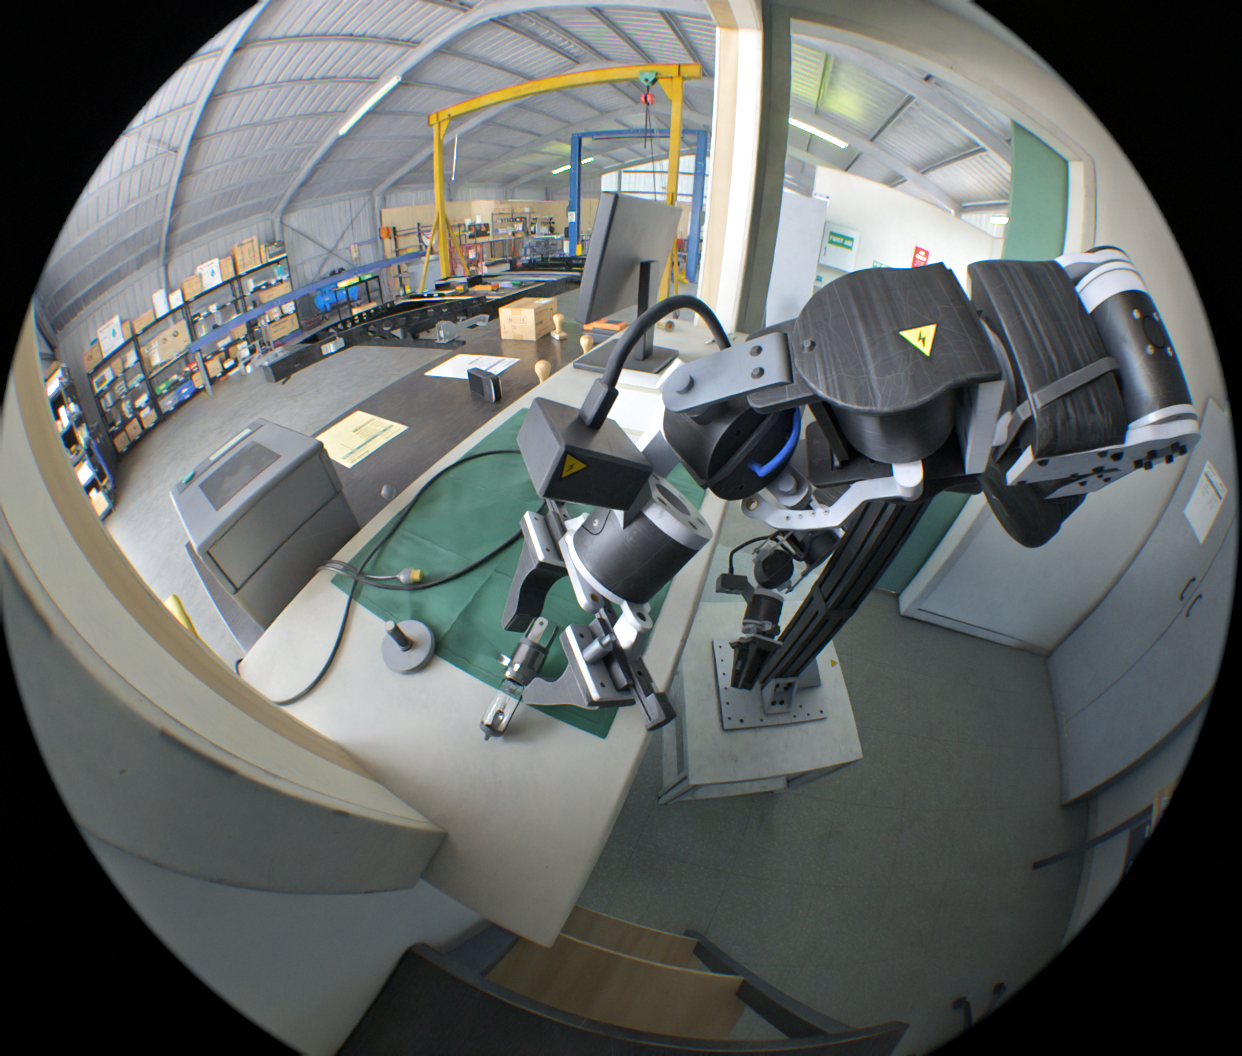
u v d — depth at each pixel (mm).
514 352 974
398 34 1267
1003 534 975
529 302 1057
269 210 3903
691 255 7445
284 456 312
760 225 806
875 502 424
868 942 450
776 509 179
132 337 1990
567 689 192
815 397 114
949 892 476
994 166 1313
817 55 1434
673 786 766
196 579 1311
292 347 2162
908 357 88
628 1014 226
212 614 1186
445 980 117
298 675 227
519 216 11291
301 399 3011
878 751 987
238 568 257
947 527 1202
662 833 860
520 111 4895
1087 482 100
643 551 178
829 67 1528
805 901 637
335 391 3074
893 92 1379
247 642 308
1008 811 614
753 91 468
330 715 210
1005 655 1175
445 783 192
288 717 148
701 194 6391
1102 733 428
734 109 522
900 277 93
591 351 712
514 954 314
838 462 170
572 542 201
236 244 3318
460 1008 95
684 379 149
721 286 855
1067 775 536
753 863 766
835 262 3257
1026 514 176
